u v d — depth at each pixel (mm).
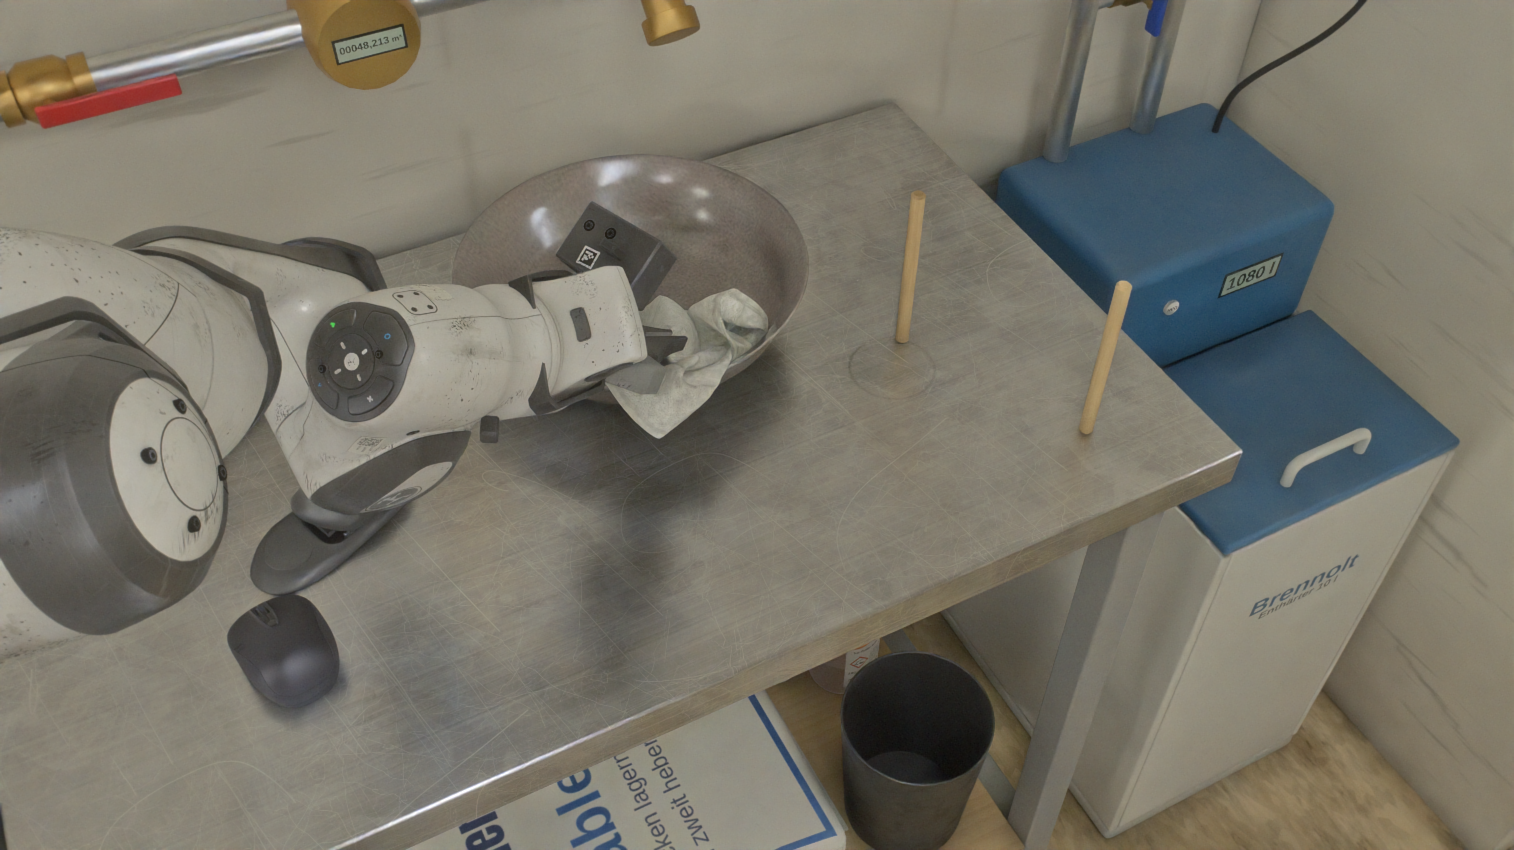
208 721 961
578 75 1279
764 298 1220
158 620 1017
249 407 678
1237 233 1470
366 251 922
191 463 497
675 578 1047
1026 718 1942
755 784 1569
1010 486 1112
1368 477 1445
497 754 946
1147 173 1537
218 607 1025
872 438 1145
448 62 1207
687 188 1274
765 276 1233
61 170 1108
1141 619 1571
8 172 1089
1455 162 1494
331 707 969
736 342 1125
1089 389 1119
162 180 1155
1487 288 1512
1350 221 1657
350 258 911
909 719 1683
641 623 1020
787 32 1361
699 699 991
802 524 1084
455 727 960
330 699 974
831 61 1412
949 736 1667
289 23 1027
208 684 981
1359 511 1478
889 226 1330
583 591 1038
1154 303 1461
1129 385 1190
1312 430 1489
